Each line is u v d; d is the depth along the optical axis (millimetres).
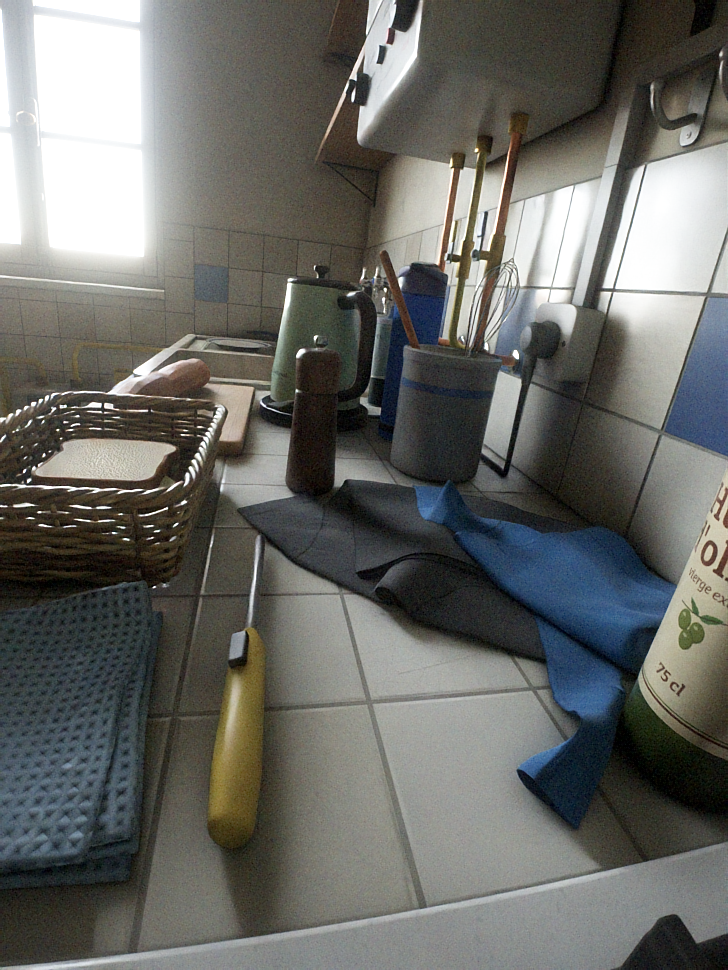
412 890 172
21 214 1544
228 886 166
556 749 211
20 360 1536
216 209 1574
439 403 540
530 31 456
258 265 1661
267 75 1453
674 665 212
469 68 462
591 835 198
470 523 438
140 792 188
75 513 280
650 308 436
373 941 149
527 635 317
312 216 1640
